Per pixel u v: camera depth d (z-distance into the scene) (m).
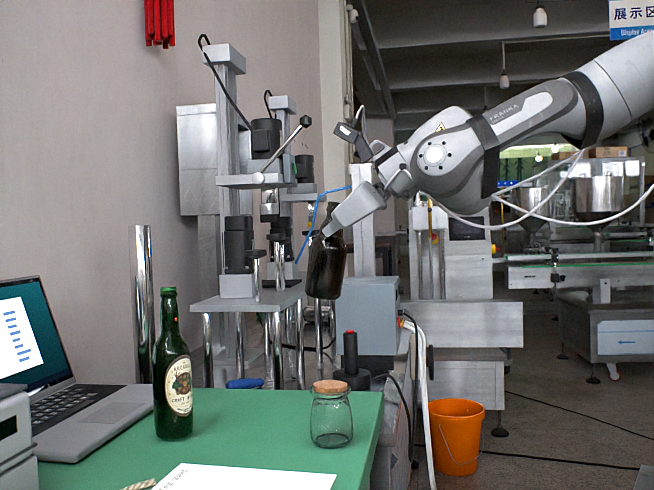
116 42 1.498
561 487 2.268
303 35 3.886
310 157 2.169
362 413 0.913
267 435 0.831
